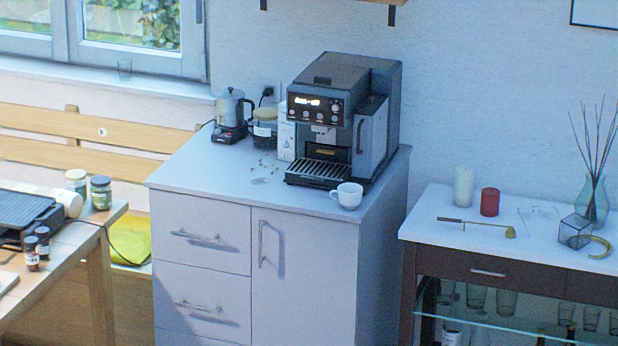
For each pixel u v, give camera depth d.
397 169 4.423
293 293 4.278
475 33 4.353
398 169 4.437
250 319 4.376
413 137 4.577
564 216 4.366
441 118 4.514
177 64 4.899
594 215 4.285
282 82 4.654
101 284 4.522
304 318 4.302
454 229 4.269
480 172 4.543
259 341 4.399
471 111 4.466
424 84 4.486
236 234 4.263
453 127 4.512
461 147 4.531
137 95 4.889
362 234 4.151
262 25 4.605
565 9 4.218
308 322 4.303
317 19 4.526
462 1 4.325
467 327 4.801
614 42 4.206
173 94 4.802
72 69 5.017
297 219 4.164
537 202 4.460
